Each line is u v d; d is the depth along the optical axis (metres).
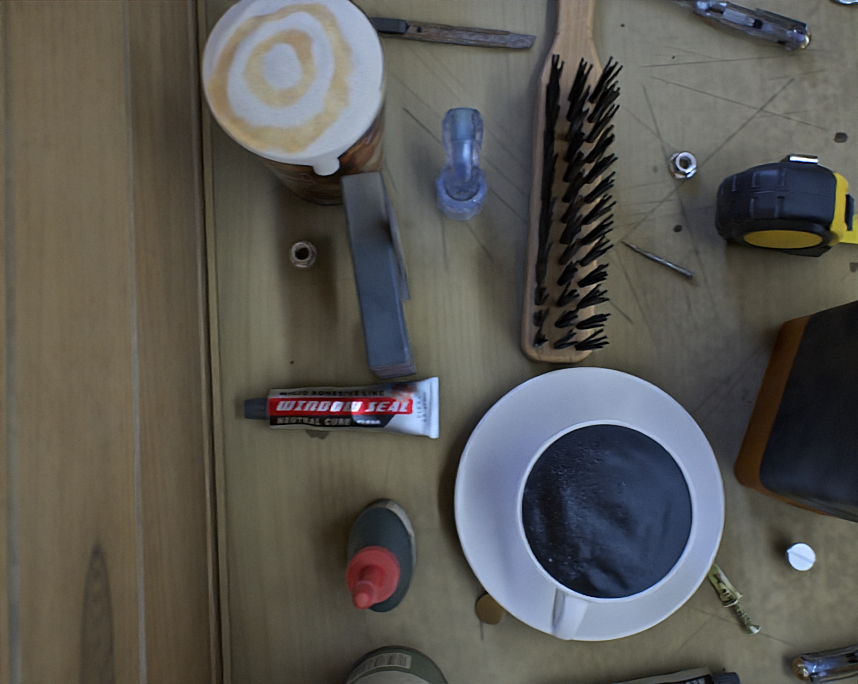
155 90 0.452
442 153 0.533
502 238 0.526
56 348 0.312
